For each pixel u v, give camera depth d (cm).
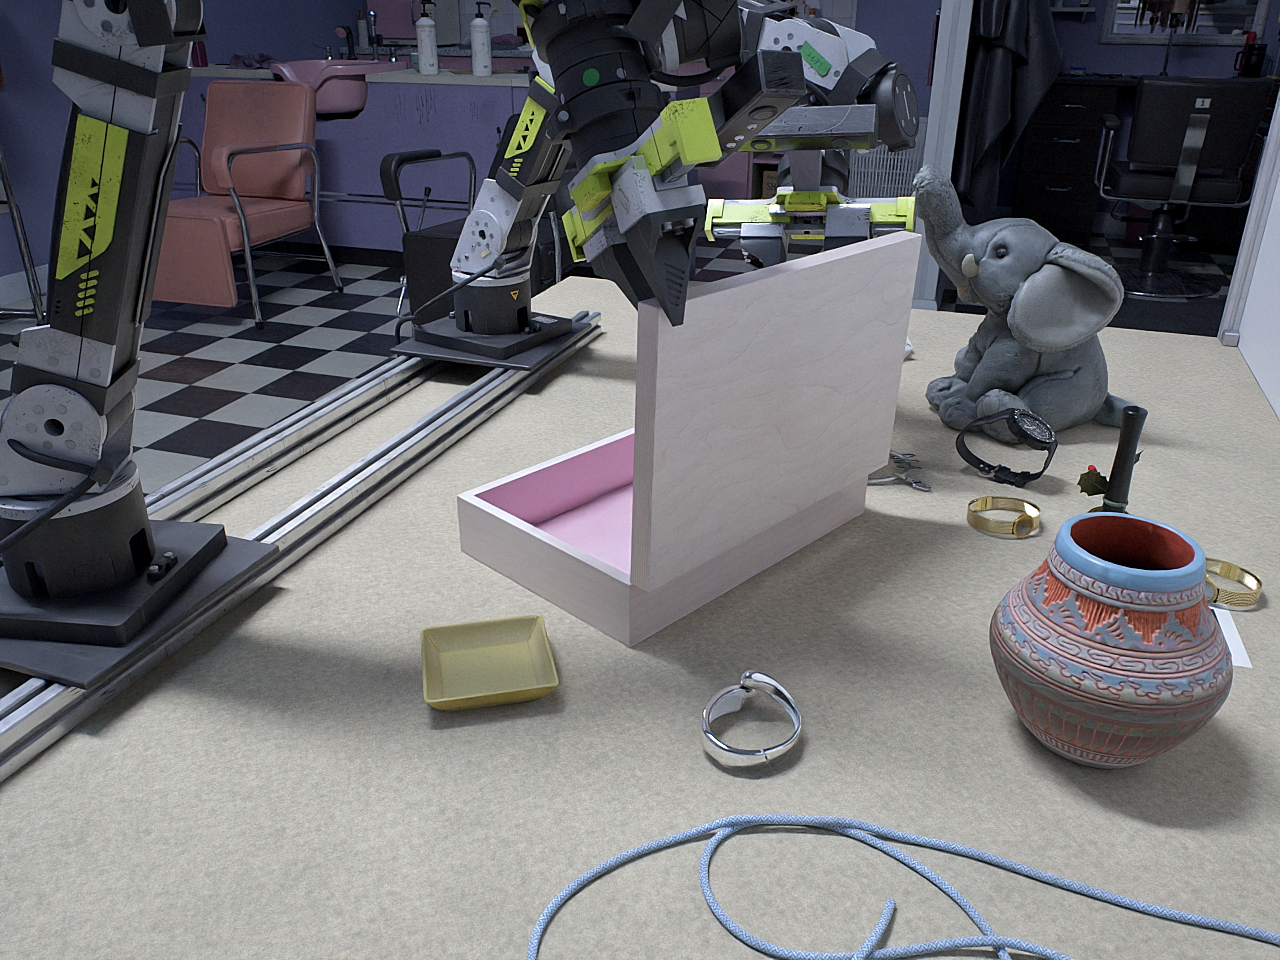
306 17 585.0
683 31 59.5
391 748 62.8
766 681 64.7
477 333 123.2
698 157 53.0
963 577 81.8
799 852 55.3
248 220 383.7
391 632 74.3
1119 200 443.4
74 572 68.2
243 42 539.5
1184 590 55.7
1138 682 55.5
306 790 59.5
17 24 415.3
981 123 380.2
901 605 77.9
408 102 446.5
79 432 65.3
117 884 53.1
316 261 497.5
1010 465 101.6
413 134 451.8
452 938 50.1
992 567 83.2
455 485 96.9
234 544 78.8
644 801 58.8
